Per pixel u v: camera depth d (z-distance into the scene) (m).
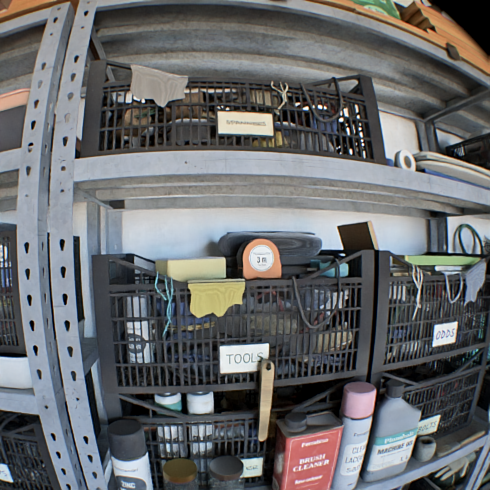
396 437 0.510
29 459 0.477
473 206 0.584
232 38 0.560
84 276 0.816
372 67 0.605
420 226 0.873
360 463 0.513
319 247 0.676
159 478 0.608
